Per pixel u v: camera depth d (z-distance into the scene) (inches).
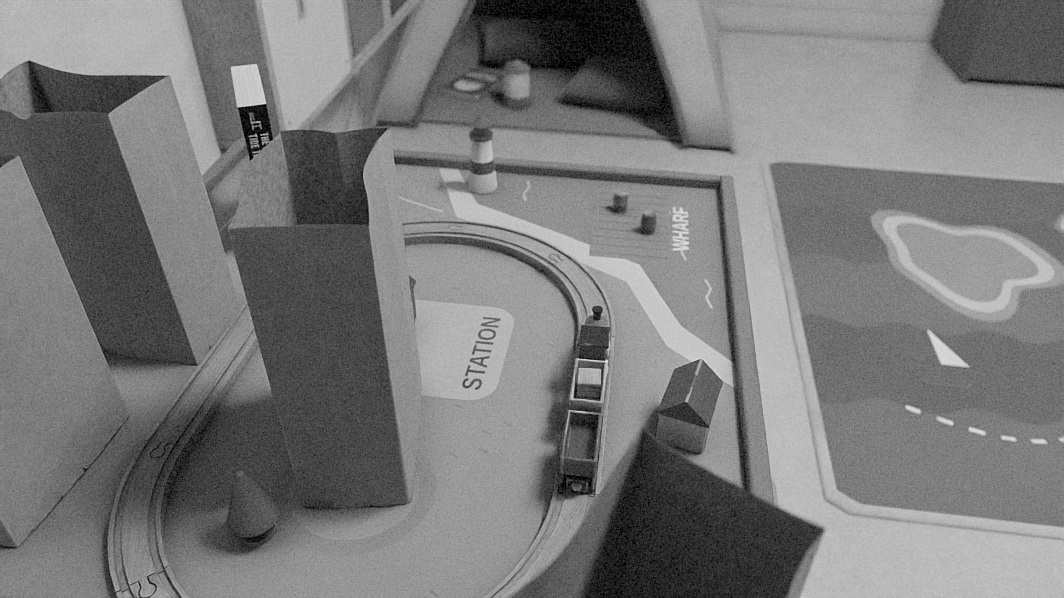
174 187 29.28
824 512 48.91
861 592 44.47
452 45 88.82
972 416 55.60
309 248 20.64
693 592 16.35
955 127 95.33
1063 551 46.85
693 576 16.07
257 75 37.00
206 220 31.49
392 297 25.99
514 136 91.44
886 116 97.64
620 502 15.37
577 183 45.11
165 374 31.75
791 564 13.87
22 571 24.44
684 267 38.43
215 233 32.19
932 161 87.91
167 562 24.25
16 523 24.88
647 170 45.18
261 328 21.99
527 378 31.88
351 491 26.10
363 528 25.93
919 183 83.38
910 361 60.25
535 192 44.19
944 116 97.92
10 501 24.49
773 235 74.89
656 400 30.97
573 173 45.41
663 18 86.00
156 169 28.17
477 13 125.78
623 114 95.57
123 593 23.51
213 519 26.13
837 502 49.32
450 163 46.14
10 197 22.92
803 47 117.52
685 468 14.37
